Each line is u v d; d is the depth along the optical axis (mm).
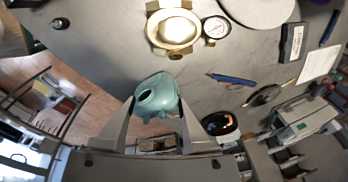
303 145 1108
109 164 57
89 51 152
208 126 314
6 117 377
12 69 752
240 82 217
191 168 63
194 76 214
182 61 186
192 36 67
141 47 160
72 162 51
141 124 1995
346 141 166
